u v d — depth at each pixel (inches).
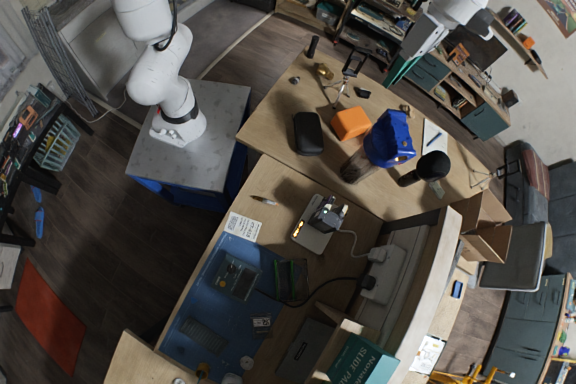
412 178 27.77
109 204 49.86
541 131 60.25
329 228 22.21
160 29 13.42
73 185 48.67
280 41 72.89
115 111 56.33
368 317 19.48
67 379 31.53
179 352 19.79
